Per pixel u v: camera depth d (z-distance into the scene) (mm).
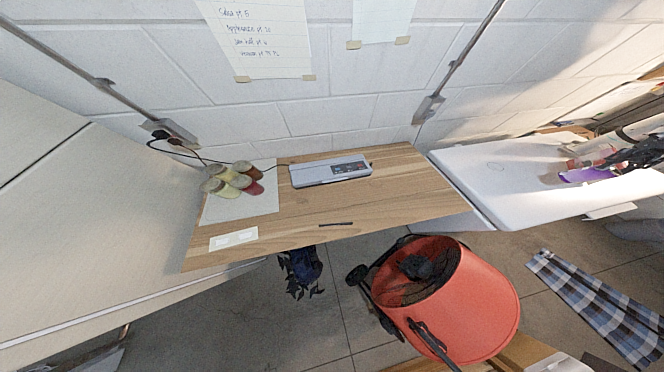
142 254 416
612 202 613
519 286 1063
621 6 416
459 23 378
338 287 1046
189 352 849
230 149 646
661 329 927
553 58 536
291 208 577
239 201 592
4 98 283
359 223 542
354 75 448
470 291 502
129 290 373
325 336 895
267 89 436
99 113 406
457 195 625
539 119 964
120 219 393
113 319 336
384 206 588
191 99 420
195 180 664
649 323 943
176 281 480
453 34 397
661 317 964
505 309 477
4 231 251
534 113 878
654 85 834
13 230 258
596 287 1059
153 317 938
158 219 479
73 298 295
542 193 637
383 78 476
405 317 538
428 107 590
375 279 919
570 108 910
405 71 469
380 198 611
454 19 367
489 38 425
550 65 563
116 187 402
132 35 287
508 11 373
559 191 645
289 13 300
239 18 293
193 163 685
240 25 302
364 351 860
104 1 247
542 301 1012
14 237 257
